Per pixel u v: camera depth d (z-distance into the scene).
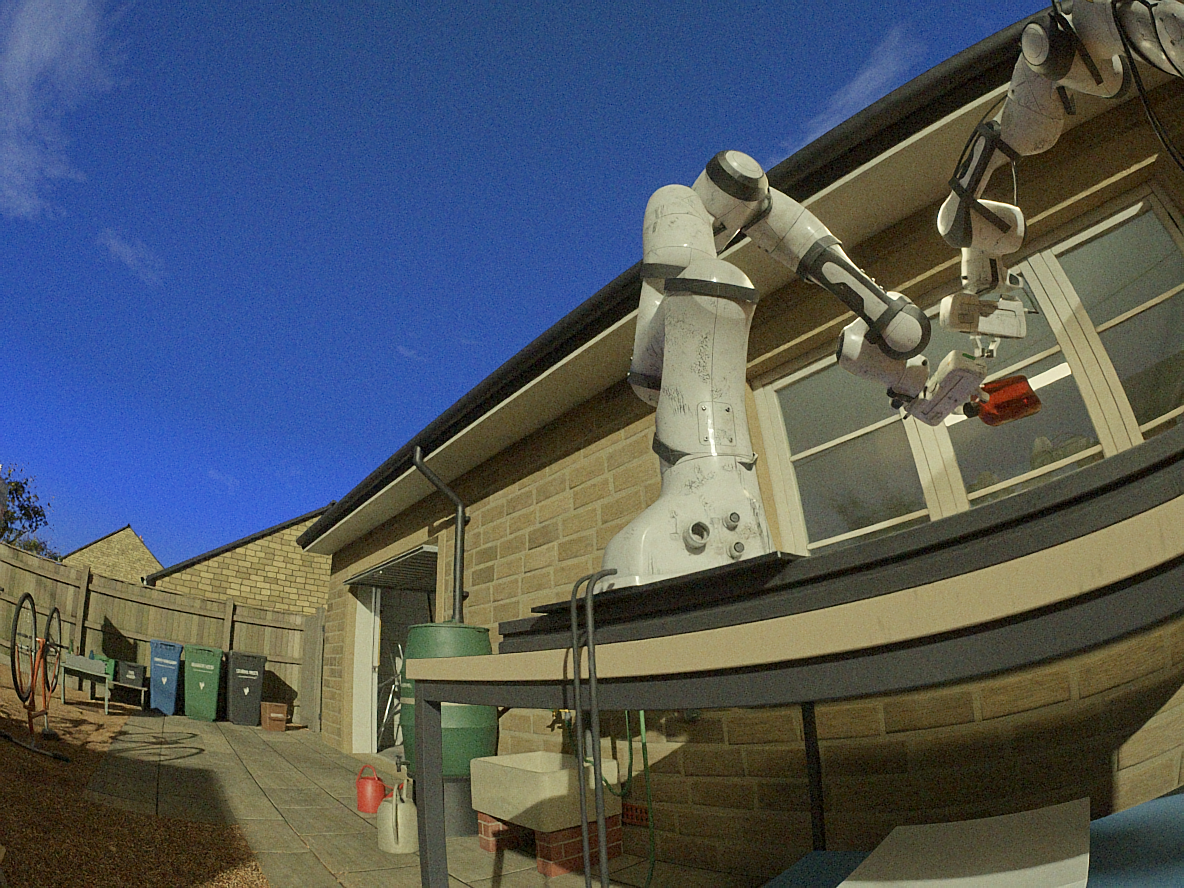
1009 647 0.245
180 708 5.649
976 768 1.180
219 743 3.946
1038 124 0.590
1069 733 1.006
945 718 1.313
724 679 0.382
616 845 1.953
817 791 1.327
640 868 1.775
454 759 2.409
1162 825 0.436
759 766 1.712
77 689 4.496
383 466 4.063
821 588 0.351
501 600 3.205
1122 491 0.222
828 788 1.501
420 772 0.664
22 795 0.818
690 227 0.721
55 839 0.701
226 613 6.679
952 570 0.287
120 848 0.994
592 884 1.622
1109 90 0.443
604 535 2.685
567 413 3.213
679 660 0.406
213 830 1.630
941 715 1.326
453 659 0.652
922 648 0.284
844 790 1.458
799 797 1.561
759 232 0.879
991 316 0.878
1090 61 0.410
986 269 0.855
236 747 3.931
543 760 2.468
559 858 1.754
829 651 0.321
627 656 0.446
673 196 0.758
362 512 4.768
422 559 4.440
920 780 1.293
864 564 0.334
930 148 1.543
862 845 1.331
